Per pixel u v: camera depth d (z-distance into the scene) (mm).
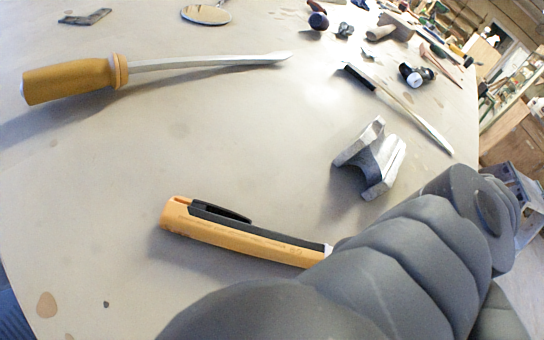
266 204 187
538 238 2208
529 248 1962
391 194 241
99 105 186
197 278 141
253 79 274
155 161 176
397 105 371
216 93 240
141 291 125
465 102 596
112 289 120
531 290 1581
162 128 195
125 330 110
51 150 149
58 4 263
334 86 328
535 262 1871
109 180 155
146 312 120
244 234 150
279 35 375
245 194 186
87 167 154
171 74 237
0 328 370
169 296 130
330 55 393
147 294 126
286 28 406
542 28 4283
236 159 202
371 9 921
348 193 221
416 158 299
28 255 107
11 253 102
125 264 130
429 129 346
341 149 253
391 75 448
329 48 412
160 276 134
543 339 1282
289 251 153
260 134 227
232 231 149
